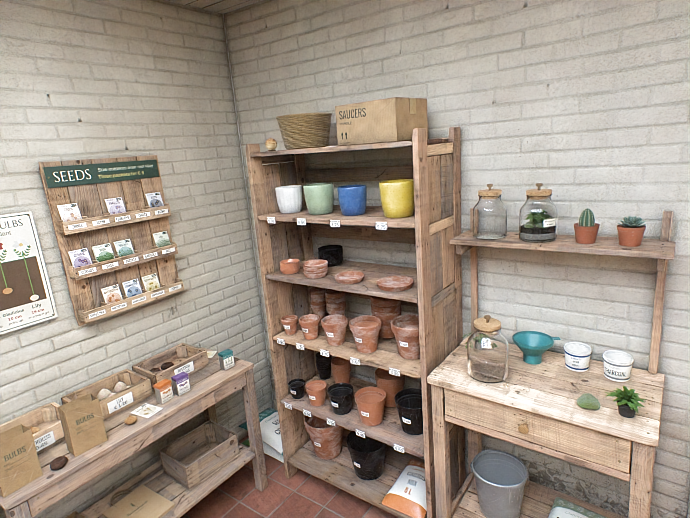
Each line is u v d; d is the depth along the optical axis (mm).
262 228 2218
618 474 1449
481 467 2007
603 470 1473
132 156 2195
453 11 1821
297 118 1993
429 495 1965
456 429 2154
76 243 1999
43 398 1978
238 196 2738
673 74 1478
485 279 2010
